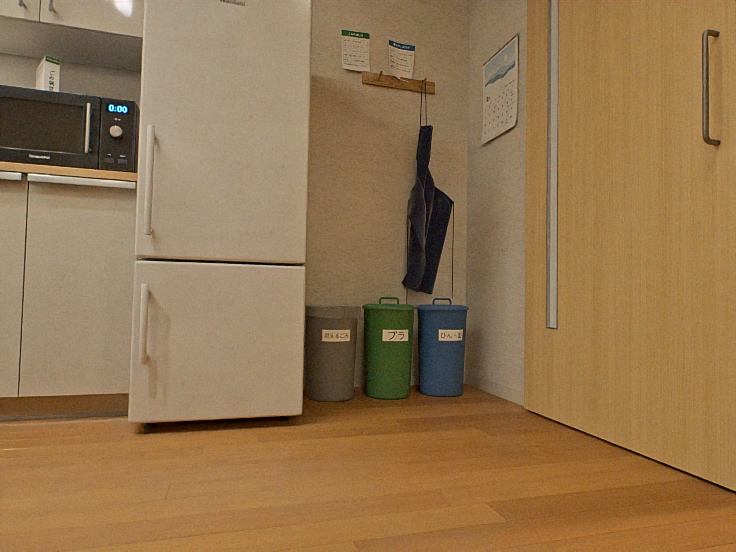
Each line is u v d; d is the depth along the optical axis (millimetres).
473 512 1000
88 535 875
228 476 1170
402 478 1180
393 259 2418
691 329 1236
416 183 2338
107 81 2066
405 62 2469
